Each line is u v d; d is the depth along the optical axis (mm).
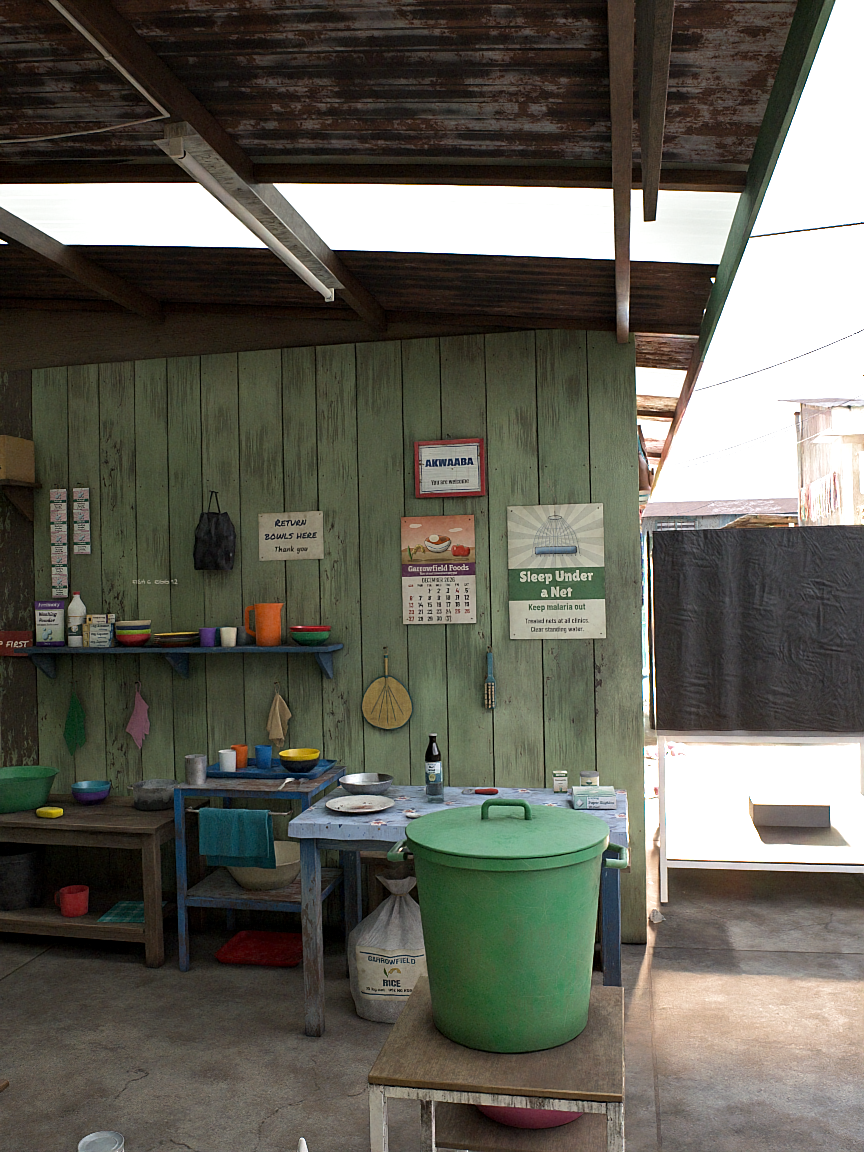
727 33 1818
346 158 2605
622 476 3950
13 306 4494
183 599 4330
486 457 4061
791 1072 2856
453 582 4083
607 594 3962
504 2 1782
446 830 1494
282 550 4234
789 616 4255
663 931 4084
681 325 3898
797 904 4362
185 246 3530
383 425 4147
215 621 4298
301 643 4043
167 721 4344
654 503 22253
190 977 3695
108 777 4406
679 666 4356
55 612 4346
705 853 4458
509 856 1374
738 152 2332
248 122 2425
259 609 4079
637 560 3938
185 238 3447
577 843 1423
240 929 4223
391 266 3547
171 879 4343
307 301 4121
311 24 1922
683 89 2053
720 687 4316
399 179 2567
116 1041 3158
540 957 1403
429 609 4103
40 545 4473
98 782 4282
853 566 4188
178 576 4335
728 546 4311
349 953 3355
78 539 4413
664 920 4218
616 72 1810
